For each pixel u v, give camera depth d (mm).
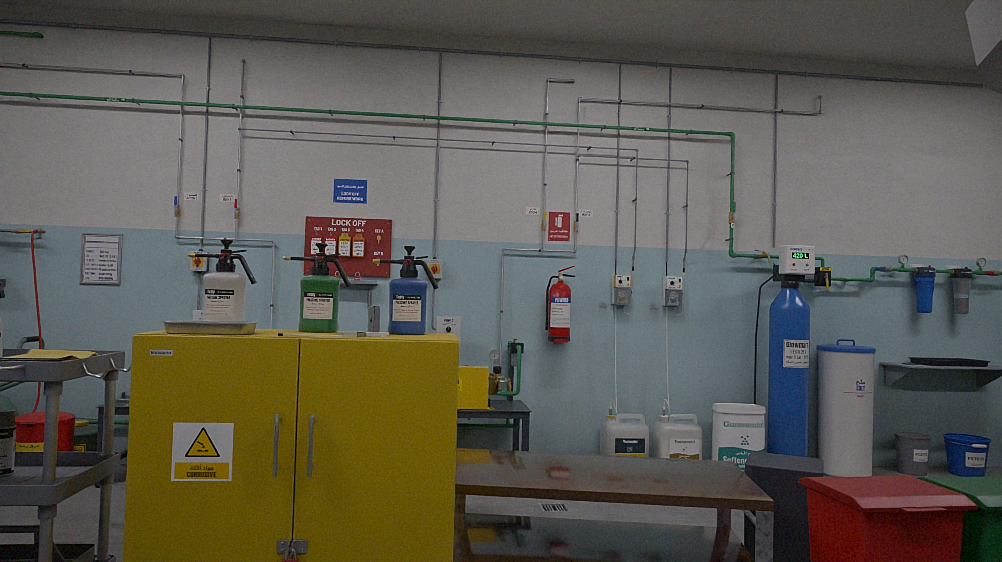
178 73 4465
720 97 4896
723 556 2610
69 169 4415
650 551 2641
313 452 1946
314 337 1976
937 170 5060
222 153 4520
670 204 4836
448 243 4662
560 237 4743
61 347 4381
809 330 4582
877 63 5032
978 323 5062
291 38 4564
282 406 1941
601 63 4810
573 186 4765
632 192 4809
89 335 4401
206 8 4398
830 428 4601
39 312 4138
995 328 5075
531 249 4680
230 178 4521
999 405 5062
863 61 5007
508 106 4731
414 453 1976
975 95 5109
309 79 4593
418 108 4665
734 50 4864
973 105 5105
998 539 2188
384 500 1964
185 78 4507
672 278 4724
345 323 4574
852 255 4971
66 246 4401
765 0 4062
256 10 4407
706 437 4818
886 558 2143
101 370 2166
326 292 2241
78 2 4361
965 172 5083
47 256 4387
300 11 4404
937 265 5039
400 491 1969
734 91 4909
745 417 4401
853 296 4963
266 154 4549
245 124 4540
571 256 4750
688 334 4824
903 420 4978
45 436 1933
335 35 4619
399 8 4316
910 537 2155
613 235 4786
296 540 1932
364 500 1958
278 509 1932
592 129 4790
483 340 4669
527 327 4704
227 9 4404
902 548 2152
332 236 4532
